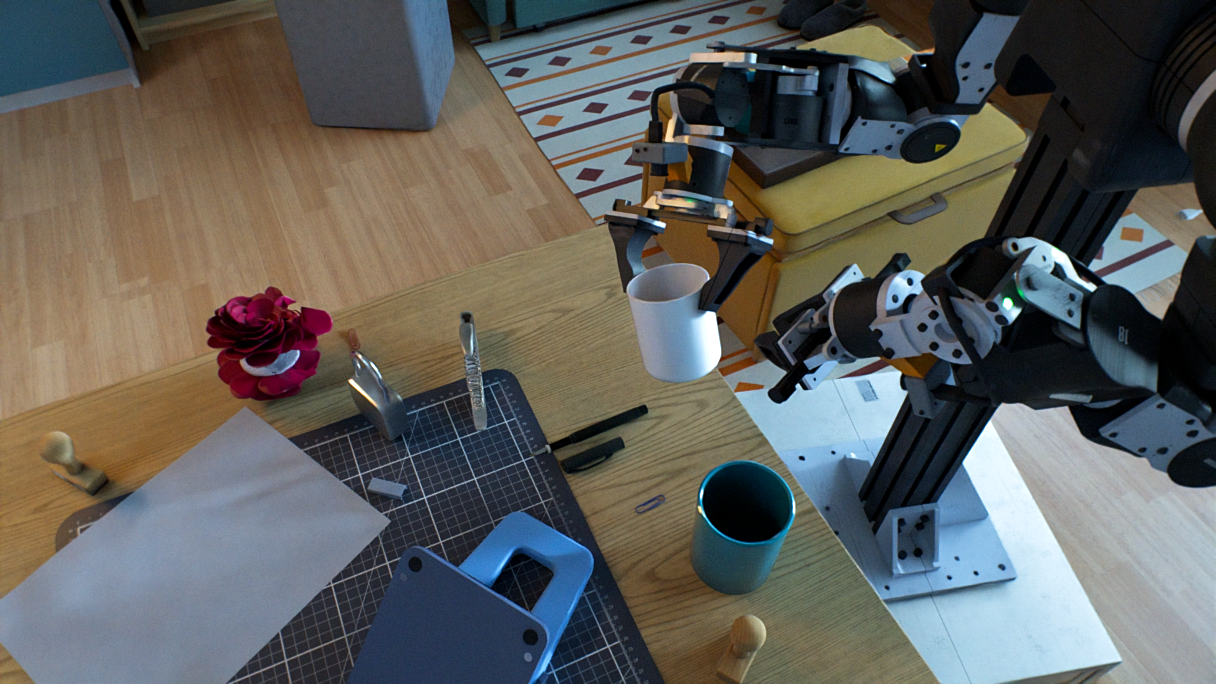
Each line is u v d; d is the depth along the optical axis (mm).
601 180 2228
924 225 1707
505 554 741
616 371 899
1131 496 1647
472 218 2137
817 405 1199
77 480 789
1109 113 534
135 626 717
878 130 792
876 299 570
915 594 1014
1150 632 1476
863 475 1071
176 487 802
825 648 714
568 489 806
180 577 745
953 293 503
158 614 724
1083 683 1029
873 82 787
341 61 2187
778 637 719
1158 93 509
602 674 696
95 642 708
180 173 2238
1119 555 1568
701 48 2635
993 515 1091
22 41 2249
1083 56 551
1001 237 542
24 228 2099
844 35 1899
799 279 1611
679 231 1862
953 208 1718
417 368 899
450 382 888
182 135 2341
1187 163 555
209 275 2002
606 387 886
